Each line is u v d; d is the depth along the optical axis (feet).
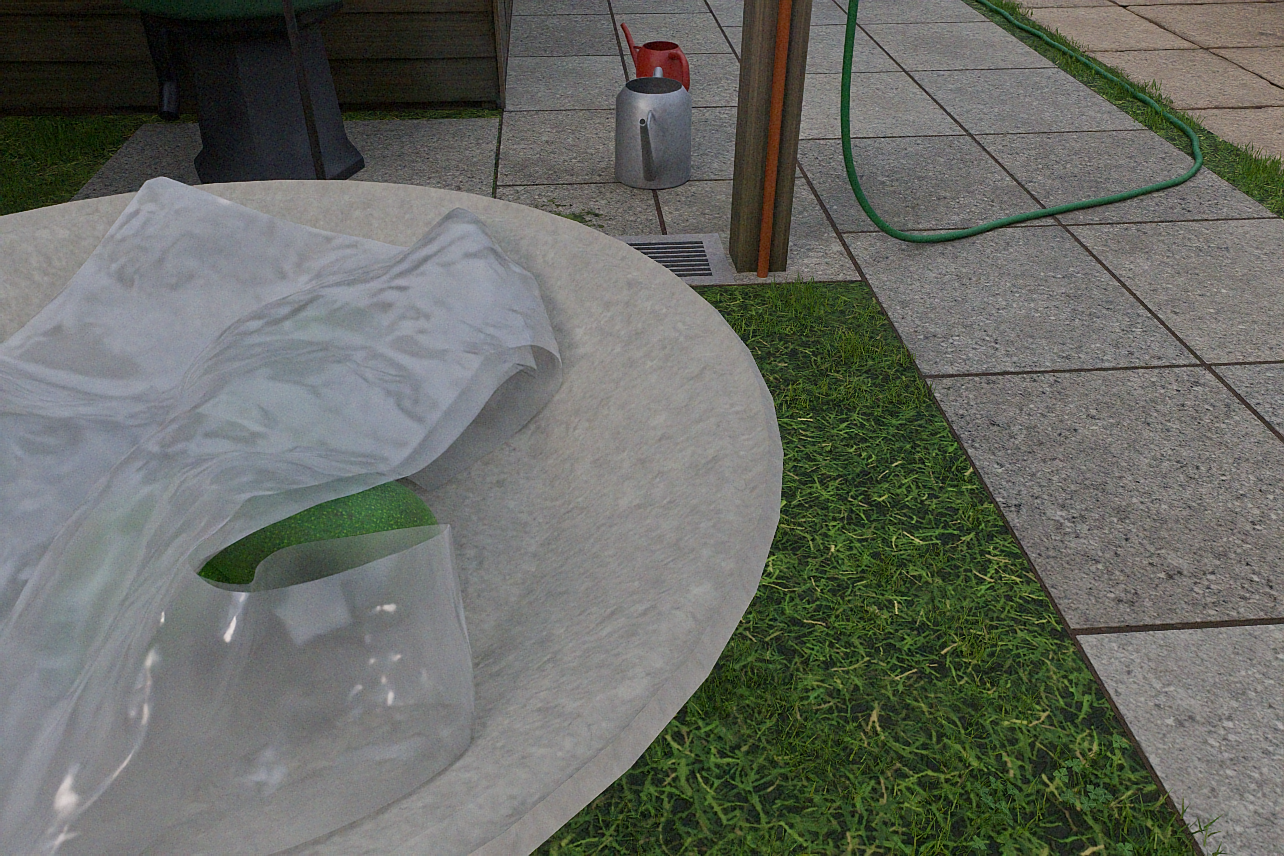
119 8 8.522
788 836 3.297
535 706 0.949
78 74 8.811
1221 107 9.463
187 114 9.105
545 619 1.131
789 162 6.185
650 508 1.209
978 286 6.459
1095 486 4.790
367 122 8.950
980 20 12.033
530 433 1.498
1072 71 10.350
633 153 7.611
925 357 5.743
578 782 0.817
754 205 6.335
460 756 0.915
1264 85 10.001
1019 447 5.042
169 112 8.626
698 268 6.632
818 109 9.330
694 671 0.917
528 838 0.783
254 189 1.837
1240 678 3.845
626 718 0.875
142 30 8.643
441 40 8.881
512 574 1.261
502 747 0.895
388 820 0.840
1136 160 8.284
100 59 8.742
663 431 1.325
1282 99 9.641
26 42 8.624
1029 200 7.606
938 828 3.326
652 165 7.436
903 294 6.366
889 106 9.410
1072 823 3.346
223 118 7.330
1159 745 3.592
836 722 3.669
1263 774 3.500
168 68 8.605
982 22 11.956
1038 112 9.276
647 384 1.416
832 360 5.725
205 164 7.683
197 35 6.983
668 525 1.155
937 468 4.909
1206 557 4.392
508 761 0.862
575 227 1.703
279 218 1.804
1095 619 4.085
